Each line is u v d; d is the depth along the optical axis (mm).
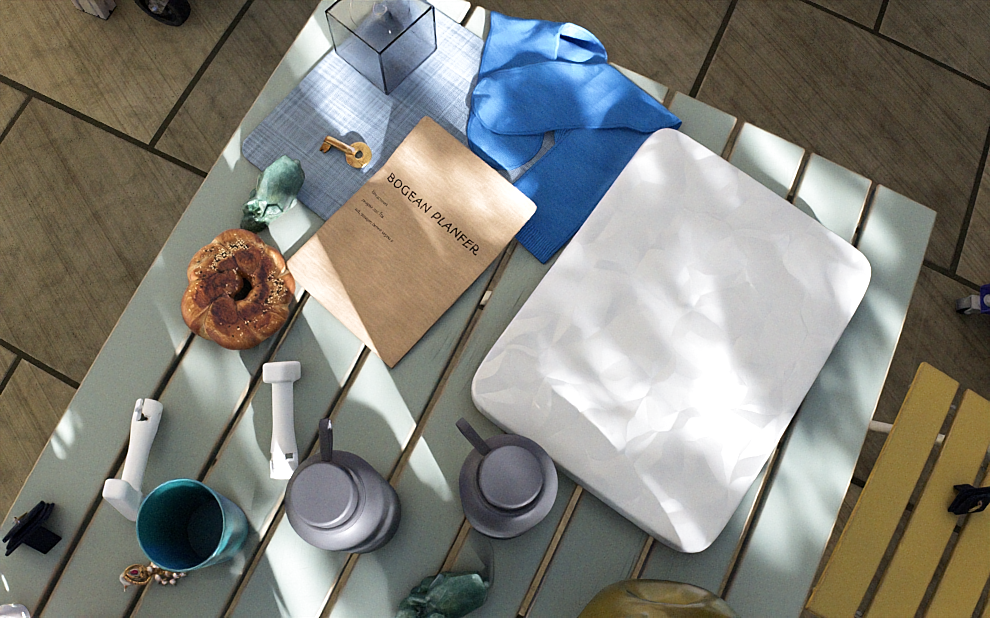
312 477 574
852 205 877
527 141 883
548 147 885
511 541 772
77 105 1697
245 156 875
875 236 867
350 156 872
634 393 778
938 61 1775
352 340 824
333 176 870
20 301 1571
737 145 894
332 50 914
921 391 1086
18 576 750
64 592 748
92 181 1646
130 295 1579
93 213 1626
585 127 881
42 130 1677
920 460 1060
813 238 827
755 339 796
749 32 1777
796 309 805
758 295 809
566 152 879
